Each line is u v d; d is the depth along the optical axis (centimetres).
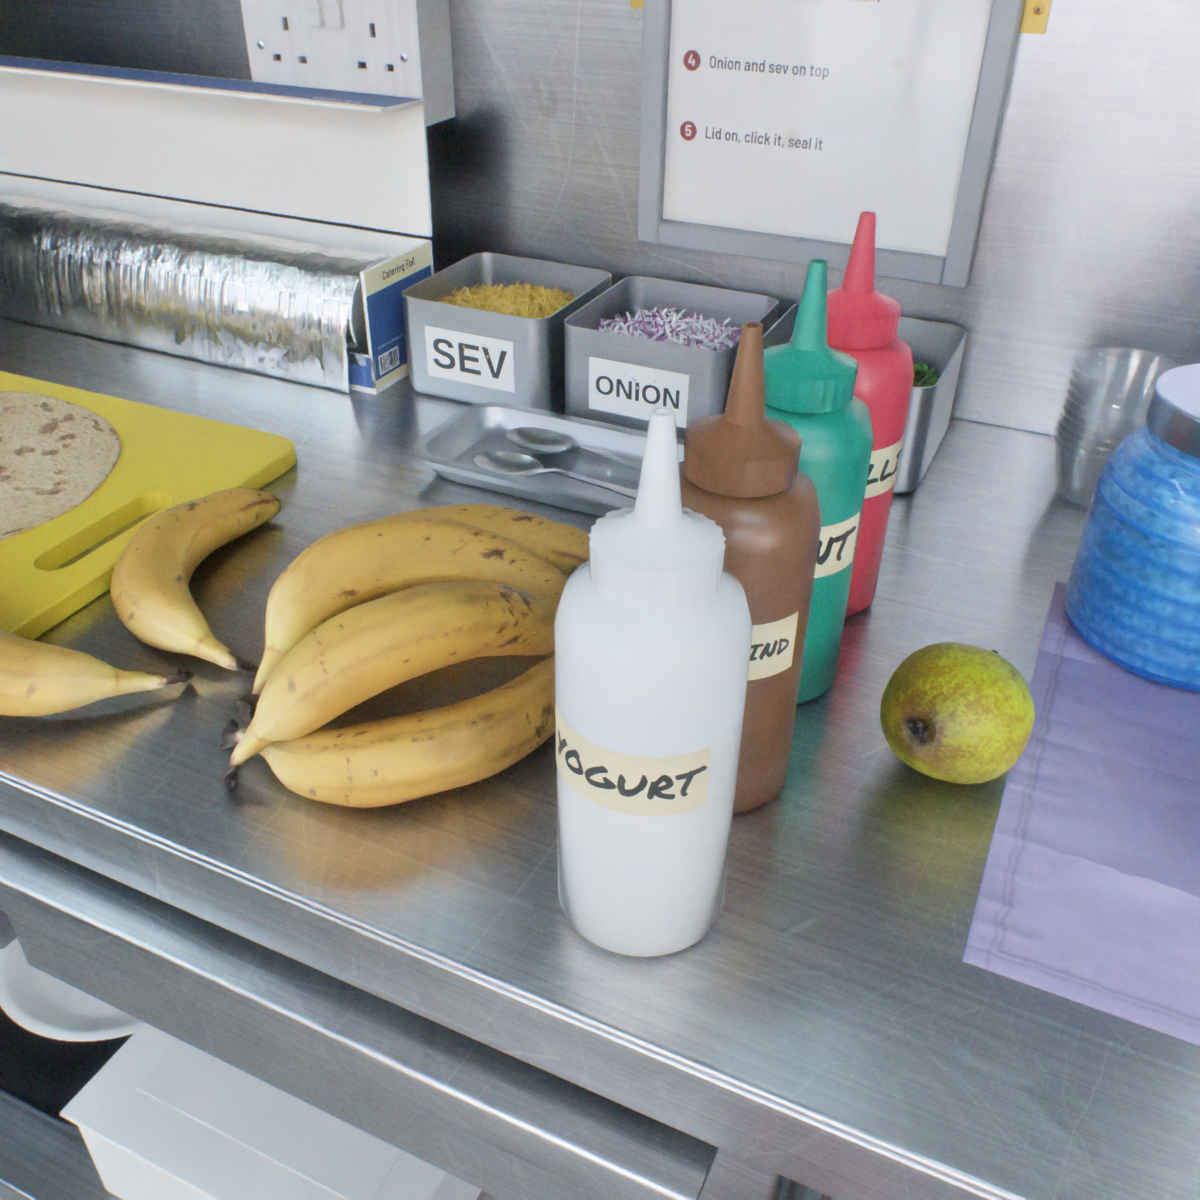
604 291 77.6
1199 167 62.3
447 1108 40.5
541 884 41.0
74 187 91.1
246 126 81.3
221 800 44.5
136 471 65.4
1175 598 48.3
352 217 81.0
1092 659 52.7
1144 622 49.7
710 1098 35.5
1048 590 57.8
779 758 43.3
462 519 57.2
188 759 46.5
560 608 33.3
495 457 67.9
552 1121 38.9
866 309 47.9
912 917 39.9
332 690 41.4
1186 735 48.2
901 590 57.7
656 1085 36.5
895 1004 36.9
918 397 62.4
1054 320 69.6
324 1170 77.3
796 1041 35.7
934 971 38.0
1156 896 40.7
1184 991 37.3
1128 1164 32.4
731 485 36.8
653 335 72.9
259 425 73.5
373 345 76.0
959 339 70.4
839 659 52.7
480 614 43.8
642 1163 37.6
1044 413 72.8
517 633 45.7
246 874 41.3
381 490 66.2
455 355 74.6
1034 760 46.8
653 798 33.8
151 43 88.4
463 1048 41.2
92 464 65.7
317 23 76.2
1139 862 42.0
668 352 67.7
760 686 40.3
